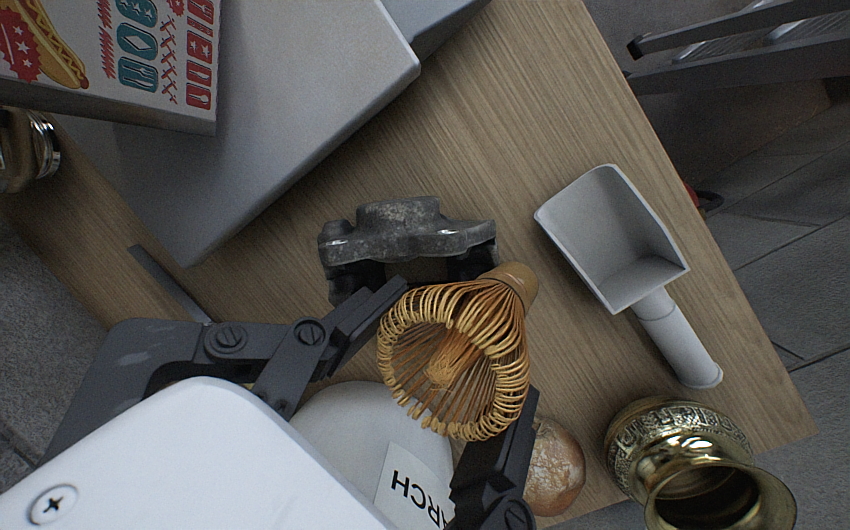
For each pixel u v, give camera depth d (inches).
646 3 36.89
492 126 11.15
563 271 12.14
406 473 10.40
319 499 2.59
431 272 12.88
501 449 3.90
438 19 8.81
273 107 9.13
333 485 2.72
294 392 3.34
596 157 10.95
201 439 2.51
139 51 6.62
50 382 13.64
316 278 13.68
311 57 8.64
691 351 10.90
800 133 36.08
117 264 14.94
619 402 13.24
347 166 12.22
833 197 25.05
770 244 24.91
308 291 13.90
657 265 10.66
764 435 12.75
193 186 10.13
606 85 10.36
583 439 13.94
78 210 14.45
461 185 11.82
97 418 2.77
